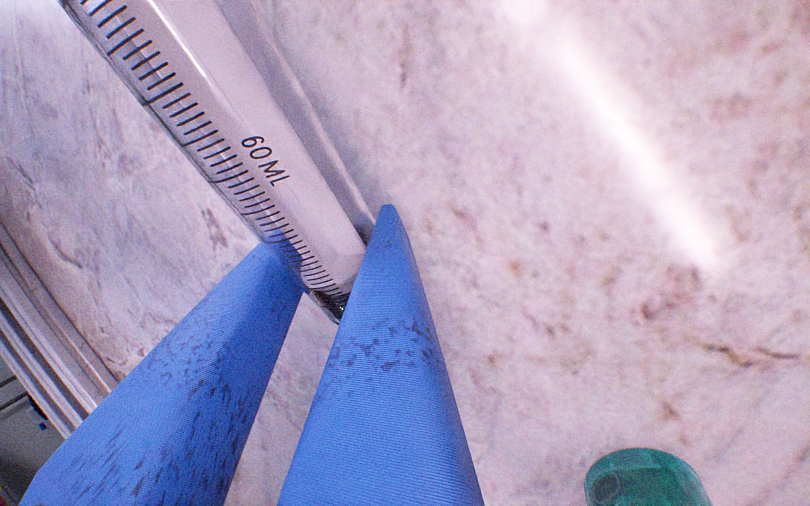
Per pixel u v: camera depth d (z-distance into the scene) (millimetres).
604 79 136
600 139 144
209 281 244
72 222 278
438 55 153
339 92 172
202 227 230
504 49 144
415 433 50
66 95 234
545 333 179
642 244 151
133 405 69
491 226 170
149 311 280
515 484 217
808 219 127
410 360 59
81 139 243
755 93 121
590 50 135
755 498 170
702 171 135
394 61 159
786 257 134
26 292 316
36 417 1836
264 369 88
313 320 225
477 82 152
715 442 168
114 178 244
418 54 155
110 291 290
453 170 167
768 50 116
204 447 70
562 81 141
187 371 72
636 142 140
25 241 317
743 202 134
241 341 81
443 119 161
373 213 187
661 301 156
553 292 171
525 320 180
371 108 170
